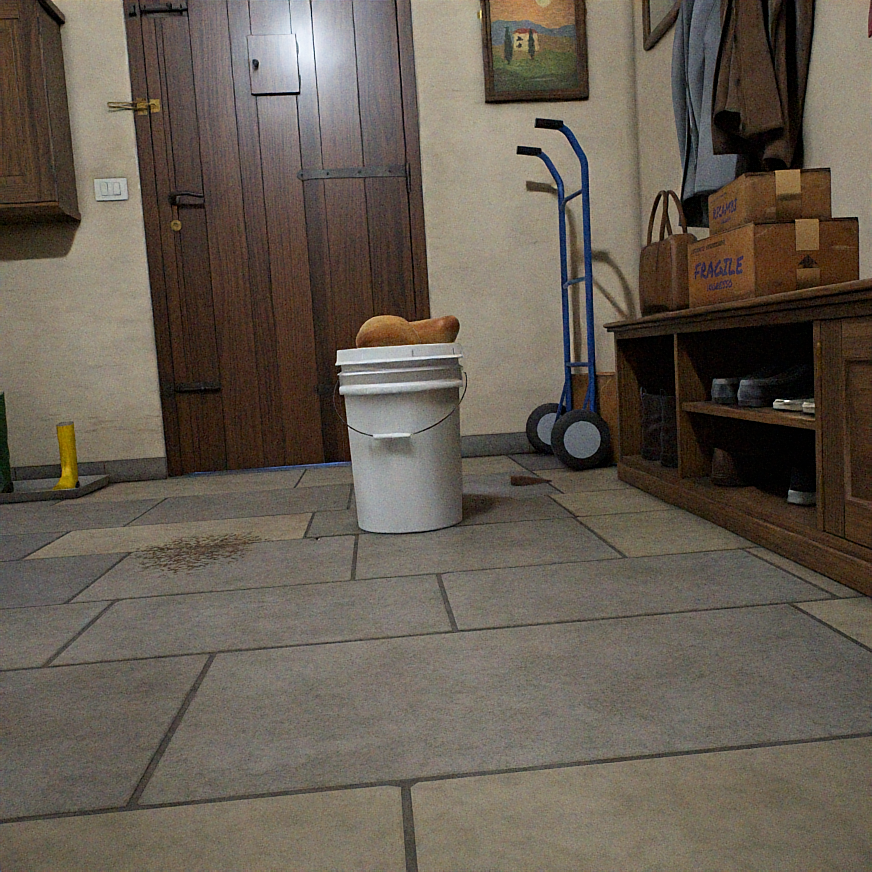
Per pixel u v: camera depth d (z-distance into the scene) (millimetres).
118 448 3210
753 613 1214
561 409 3197
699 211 2399
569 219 3271
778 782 748
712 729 859
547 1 3184
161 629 1315
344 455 3295
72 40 3066
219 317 3209
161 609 1428
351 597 1429
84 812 776
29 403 3169
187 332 3204
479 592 1409
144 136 3128
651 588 1370
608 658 1074
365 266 3236
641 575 1452
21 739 939
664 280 2164
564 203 2955
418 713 943
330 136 3182
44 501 2830
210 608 1415
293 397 3258
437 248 3240
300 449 3279
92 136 3102
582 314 3308
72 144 3099
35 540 2129
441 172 3215
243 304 3212
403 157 3210
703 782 756
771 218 1643
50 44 2946
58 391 3174
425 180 3214
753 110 1979
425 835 700
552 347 3310
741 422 2010
